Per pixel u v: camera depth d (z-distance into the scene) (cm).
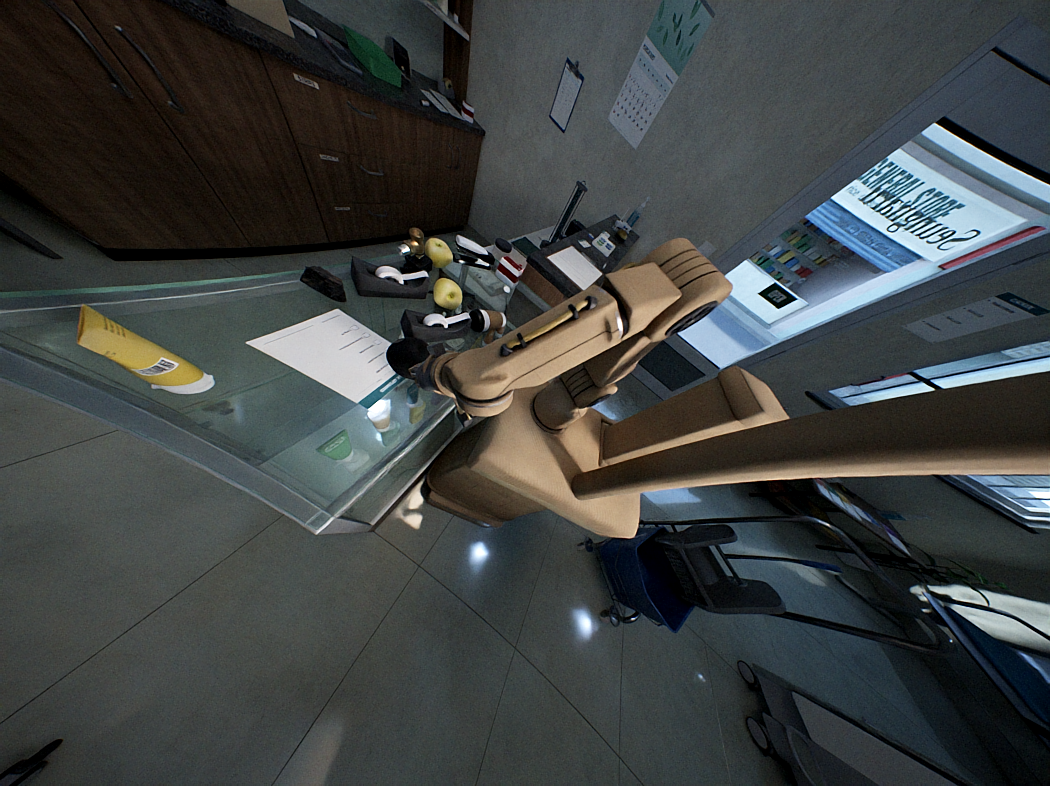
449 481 92.5
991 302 162.7
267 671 83.9
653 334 22.3
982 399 16.9
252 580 89.5
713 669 149.4
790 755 133.2
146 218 115.2
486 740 96.4
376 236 187.4
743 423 33.9
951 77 133.2
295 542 96.3
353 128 141.3
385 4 162.5
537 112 189.4
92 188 105.9
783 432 22.4
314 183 141.7
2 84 91.7
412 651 96.3
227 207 125.9
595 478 41.8
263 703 82.0
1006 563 247.9
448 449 107.8
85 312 27.0
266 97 116.8
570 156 193.4
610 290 19.1
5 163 97.3
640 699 124.7
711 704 140.0
